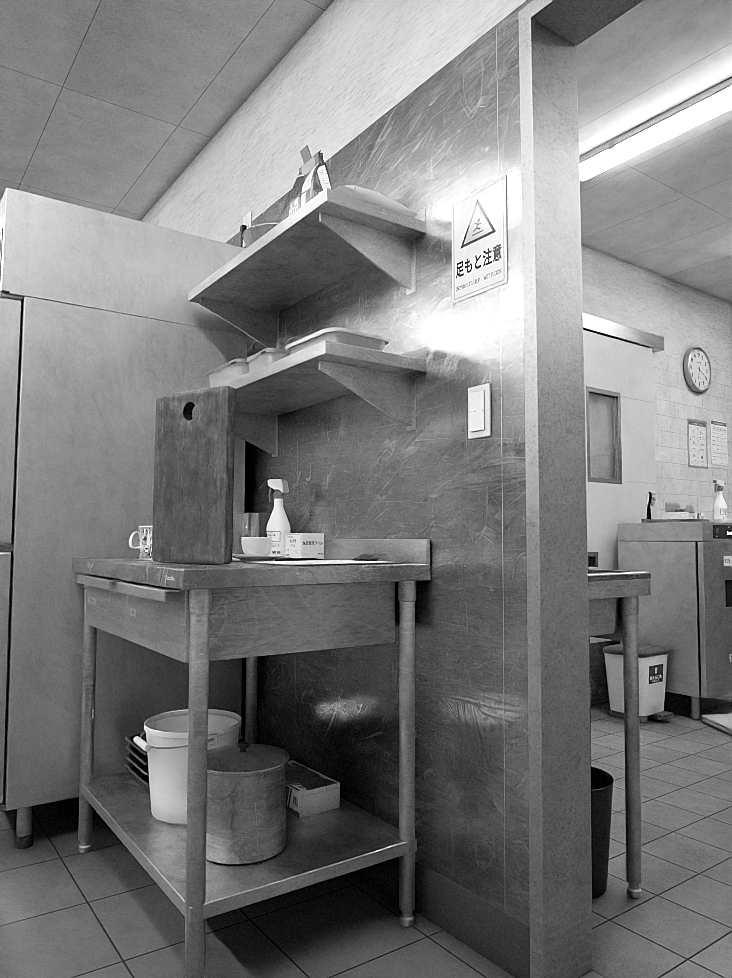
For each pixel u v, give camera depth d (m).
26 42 2.413
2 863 1.947
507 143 1.576
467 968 1.482
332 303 2.154
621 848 2.066
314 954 1.532
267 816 1.554
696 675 3.526
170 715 1.944
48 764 2.063
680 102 2.740
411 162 1.861
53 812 2.319
